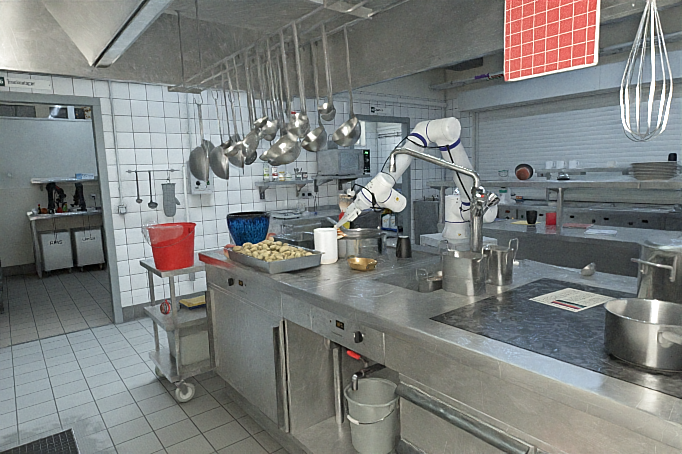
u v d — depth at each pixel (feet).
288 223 14.926
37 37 7.556
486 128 21.188
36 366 10.868
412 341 4.184
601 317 4.282
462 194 8.921
